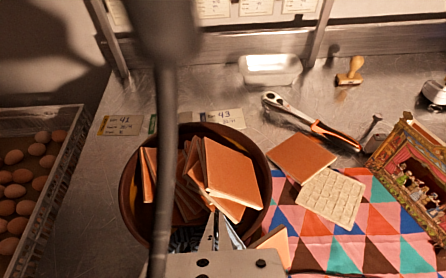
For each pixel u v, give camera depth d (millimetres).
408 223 421
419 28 652
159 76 72
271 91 592
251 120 592
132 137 584
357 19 728
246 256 162
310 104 612
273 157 511
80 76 888
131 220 371
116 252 426
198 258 164
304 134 556
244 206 367
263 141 552
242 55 718
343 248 404
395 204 443
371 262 389
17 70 865
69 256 426
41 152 808
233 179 363
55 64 847
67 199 495
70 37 770
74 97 967
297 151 512
